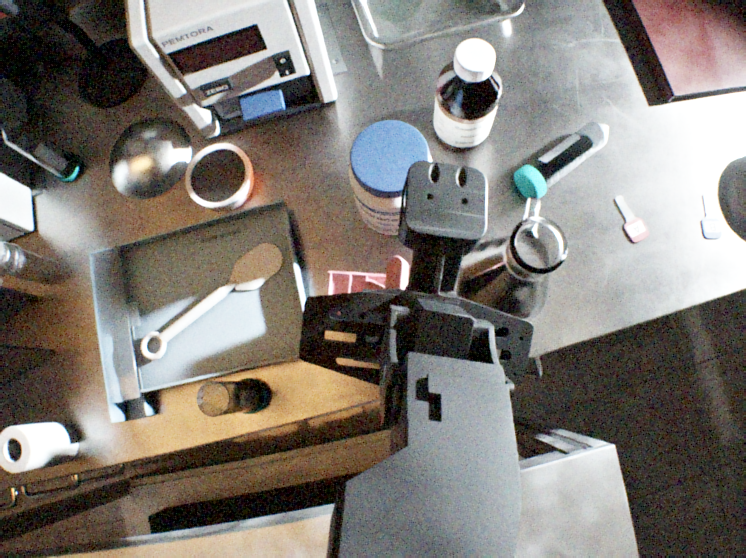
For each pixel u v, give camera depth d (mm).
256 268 479
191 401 485
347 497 165
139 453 480
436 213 280
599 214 491
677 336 1351
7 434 415
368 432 1261
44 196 535
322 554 435
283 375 484
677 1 508
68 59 560
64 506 967
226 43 389
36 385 498
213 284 483
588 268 482
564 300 479
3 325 513
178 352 474
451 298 287
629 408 1329
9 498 1392
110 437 484
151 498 1222
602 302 476
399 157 398
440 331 255
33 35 507
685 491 1279
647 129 503
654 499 1282
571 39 526
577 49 523
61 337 505
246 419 479
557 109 512
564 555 421
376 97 527
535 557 423
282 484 1210
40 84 563
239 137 529
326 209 509
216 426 480
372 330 323
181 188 524
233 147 501
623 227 487
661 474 1292
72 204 530
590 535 423
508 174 503
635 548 418
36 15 396
